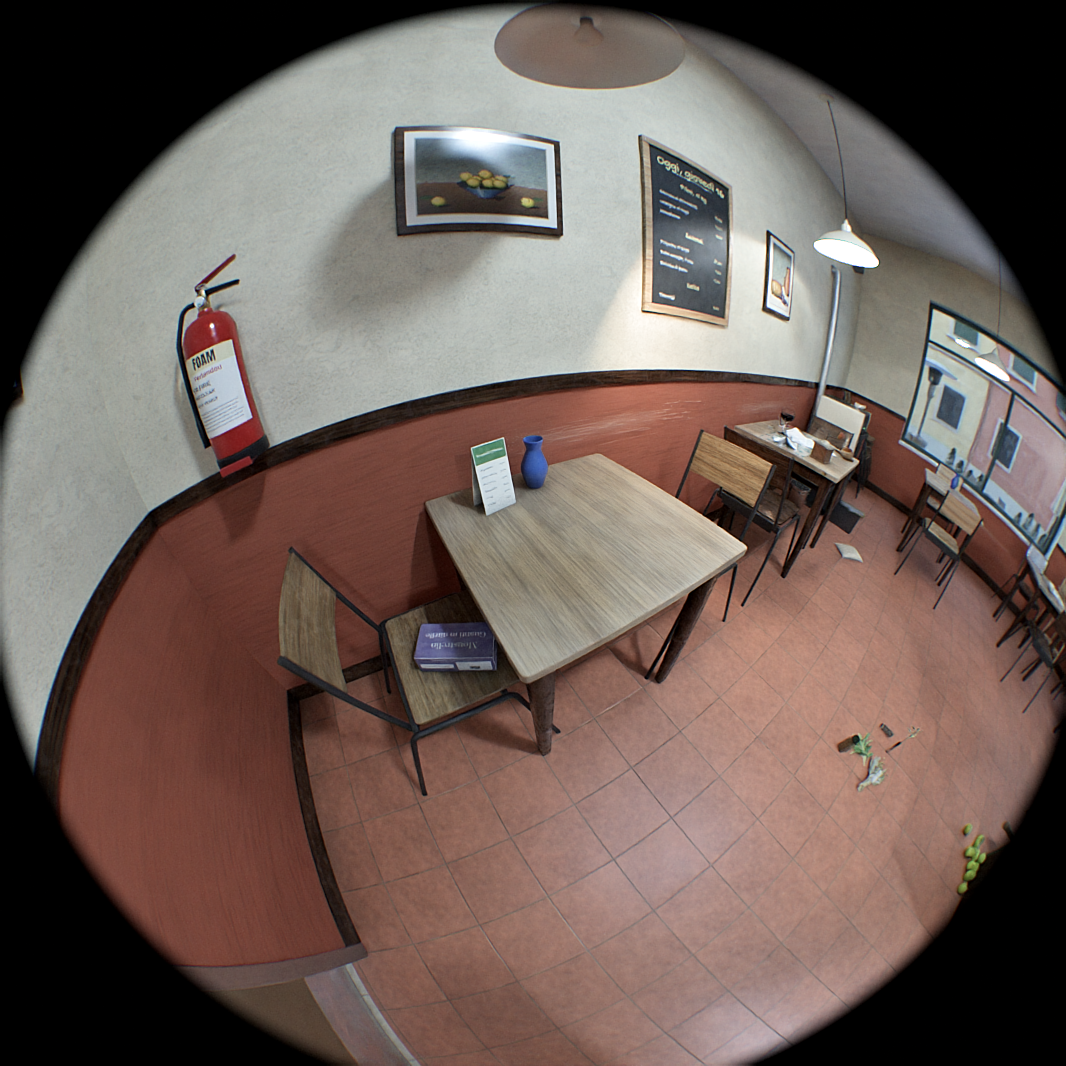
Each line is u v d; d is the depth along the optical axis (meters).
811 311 1.482
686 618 1.008
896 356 1.742
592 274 0.841
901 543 1.781
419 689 0.828
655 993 0.329
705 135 0.490
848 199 0.794
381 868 0.707
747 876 0.614
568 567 0.764
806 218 0.927
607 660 1.399
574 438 1.213
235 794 0.492
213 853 0.277
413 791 0.957
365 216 0.457
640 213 0.733
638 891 0.662
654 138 0.500
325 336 0.614
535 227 0.655
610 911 0.617
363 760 1.030
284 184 0.273
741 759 0.977
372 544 1.035
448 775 1.018
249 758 0.649
